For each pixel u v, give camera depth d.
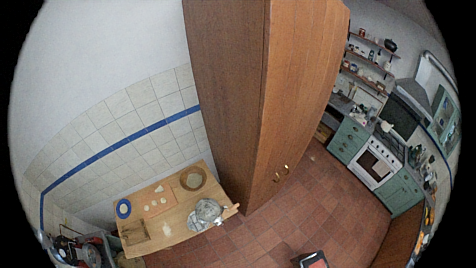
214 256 1.171
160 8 0.452
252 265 1.071
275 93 0.348
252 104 0.390
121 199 0.915
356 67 1.448
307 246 1.150
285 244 1.230
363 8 0.874
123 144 0.743
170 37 0.582
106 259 0.401
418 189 0.492
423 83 0.450
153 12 0.447
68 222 0.423
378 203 1.242
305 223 1.390
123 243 0.627
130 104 0.653
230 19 0.294
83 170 0.583
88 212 0.723
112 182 0.812
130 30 0.435
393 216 0.874
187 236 0.786
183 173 1.123
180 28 0.580
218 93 0.569
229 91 0.477
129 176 0.901
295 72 0.346
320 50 0.358
